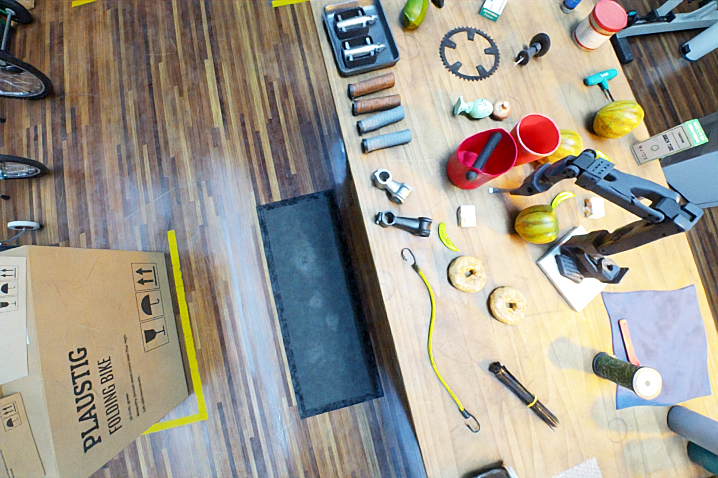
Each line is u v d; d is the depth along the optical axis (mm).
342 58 592
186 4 1531
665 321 558
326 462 1268
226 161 1424
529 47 614
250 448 1257
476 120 592
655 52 1671
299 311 1346
